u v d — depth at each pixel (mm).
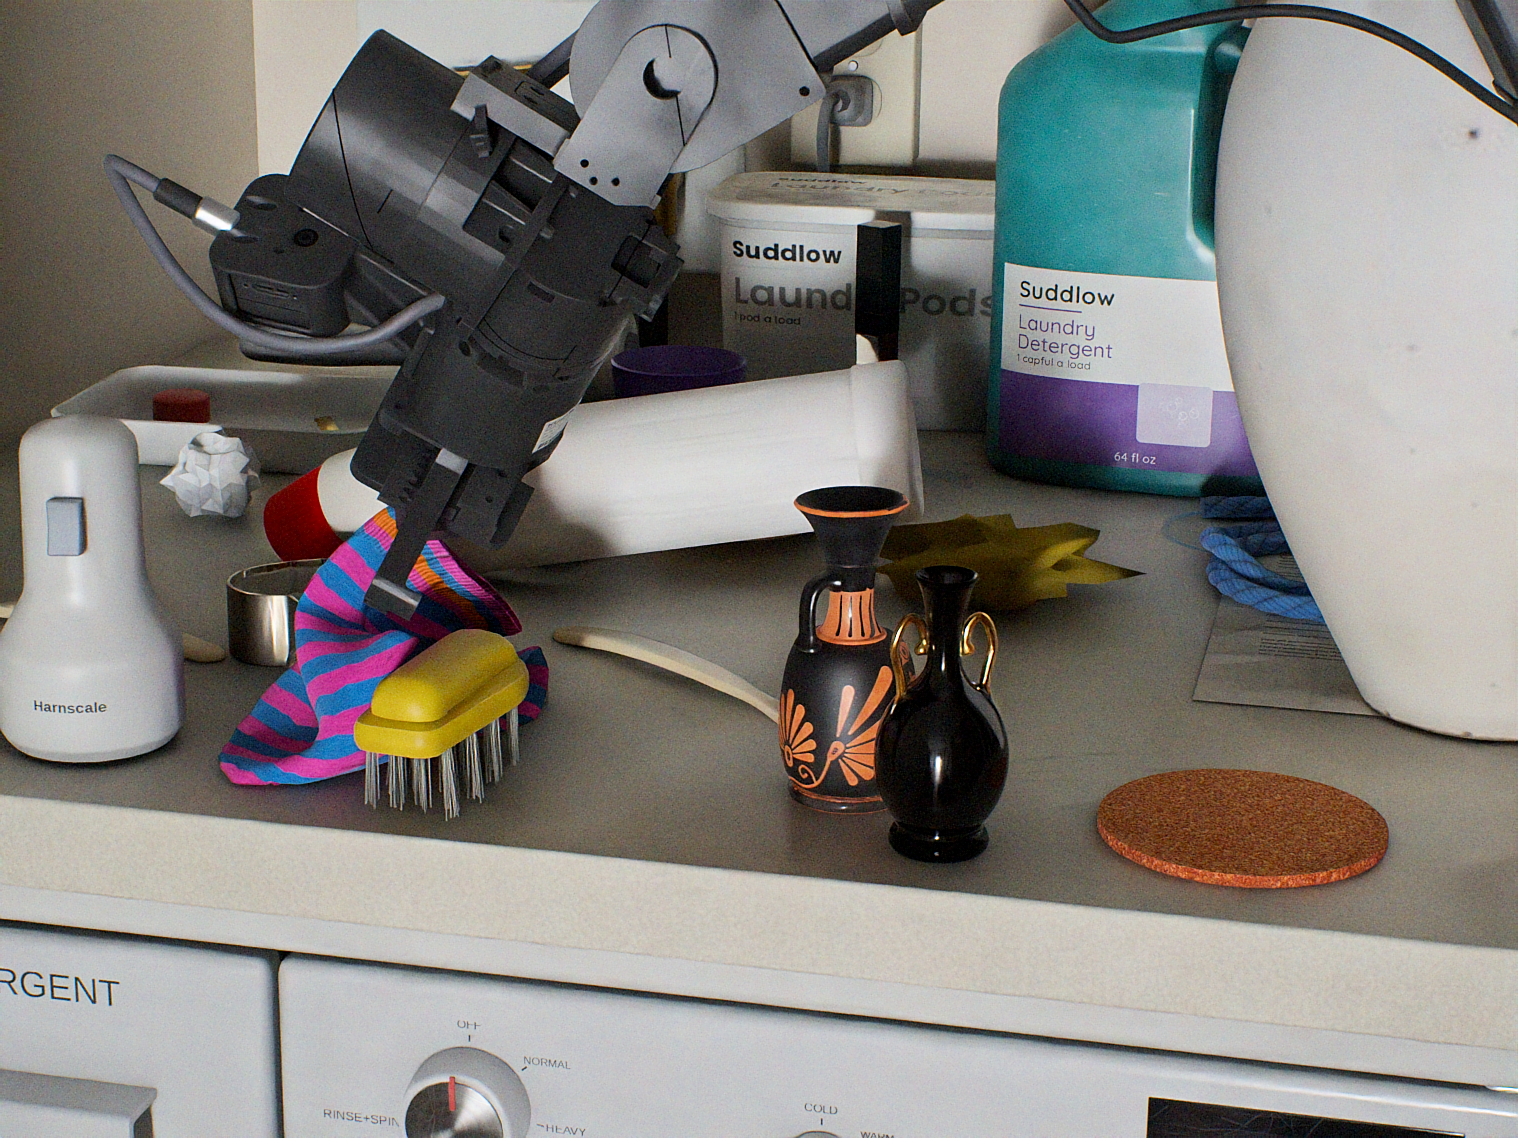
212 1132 1145
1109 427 1444
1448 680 1101
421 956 1104
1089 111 1406
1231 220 1084
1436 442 1035
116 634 1064
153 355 1697
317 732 1085
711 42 898
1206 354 1421
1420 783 1075
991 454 1486
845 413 1246
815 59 901
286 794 1052
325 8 1788
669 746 1103
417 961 1106
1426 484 1045
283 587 1217
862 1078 1073
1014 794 1060
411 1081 1103
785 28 895
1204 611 1271
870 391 1248
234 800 1046
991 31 1698
